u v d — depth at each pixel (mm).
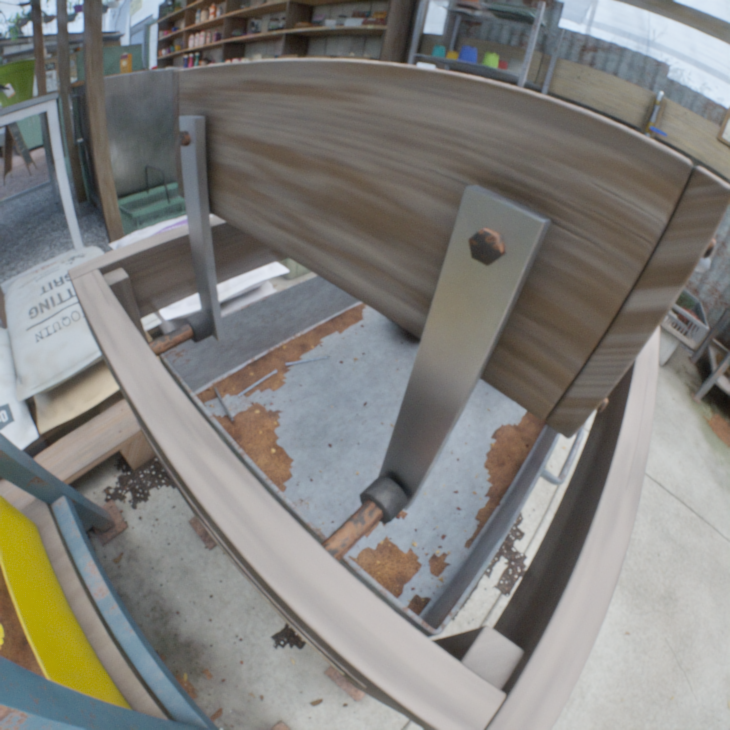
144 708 246
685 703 456
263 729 438
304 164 153
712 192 60
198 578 623
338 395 482
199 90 173
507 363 136
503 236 100
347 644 119
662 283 83
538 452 423
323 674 539
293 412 450
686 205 68
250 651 544
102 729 117
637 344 97
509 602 202
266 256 445
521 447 464
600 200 85
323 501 372
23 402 611
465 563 340
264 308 466
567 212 93
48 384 557
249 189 190
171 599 577
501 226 99
